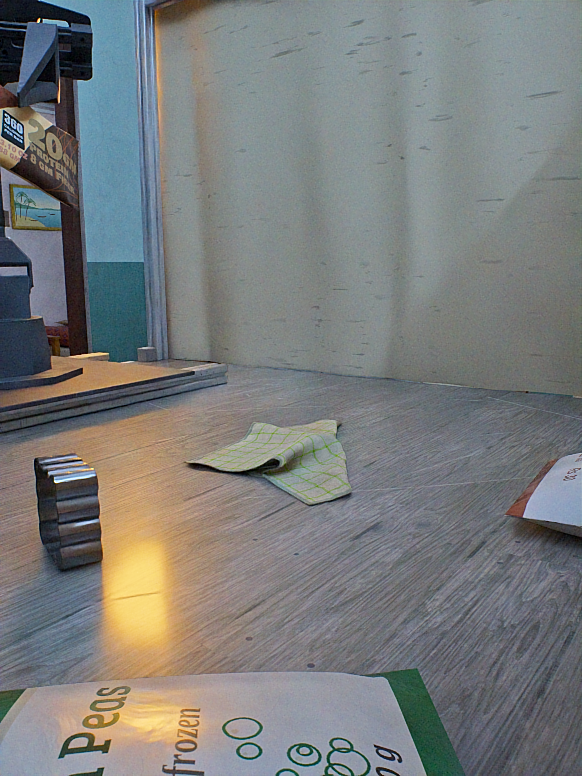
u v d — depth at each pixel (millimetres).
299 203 1124
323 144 1071
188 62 1218
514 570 383
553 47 851
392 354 1064
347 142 1046
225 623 330
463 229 957
